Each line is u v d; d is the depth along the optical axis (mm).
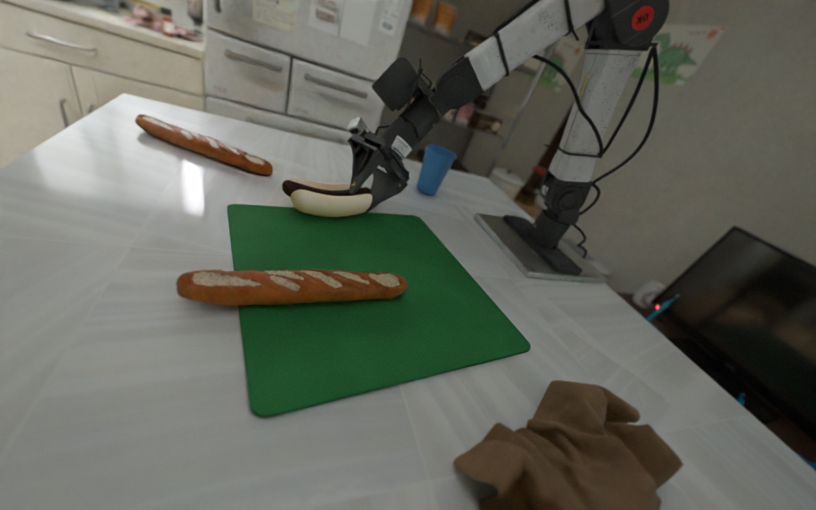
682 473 329
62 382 224
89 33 1091
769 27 1385
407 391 305
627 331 525
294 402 259
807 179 1250
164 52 1169
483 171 2344
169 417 227
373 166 497
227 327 300
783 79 1333
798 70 1297
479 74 482
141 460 204
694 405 424
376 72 1147
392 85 503
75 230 336
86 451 199
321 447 243
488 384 343
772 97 1358
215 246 383
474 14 1703
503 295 495
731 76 1488
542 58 504
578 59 1988
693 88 1620
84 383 228
